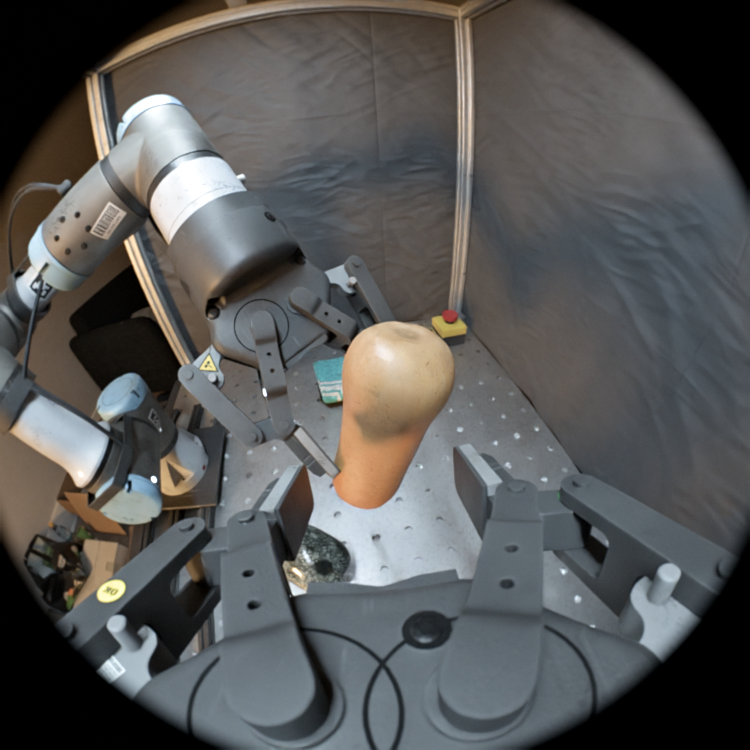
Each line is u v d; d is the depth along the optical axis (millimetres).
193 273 132
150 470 280
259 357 147
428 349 130
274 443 535
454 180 593
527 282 501
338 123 468
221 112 390
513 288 555
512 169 443
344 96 431
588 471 414
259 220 138
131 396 322
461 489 106
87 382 1391
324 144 492
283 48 332
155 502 265
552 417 503
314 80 395
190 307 643
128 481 244
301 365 710
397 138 513
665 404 258
